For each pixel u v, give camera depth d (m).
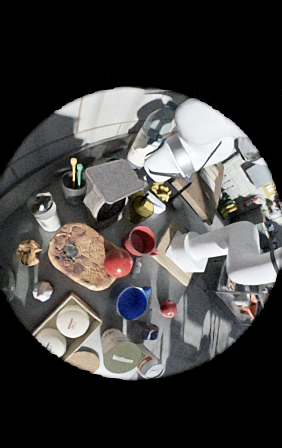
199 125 0.105
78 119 0.227
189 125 0.113
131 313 0.291
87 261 0.240
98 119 0.277
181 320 1.374
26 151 0.185
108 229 0.380
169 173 0.203
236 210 2.645
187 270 0.452
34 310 0.225
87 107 0.210
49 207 0.207
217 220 2.452
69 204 0.344
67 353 0.203
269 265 0.132
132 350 0.212
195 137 0.124
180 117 0.114
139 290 0.312
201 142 0.128
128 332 0.313
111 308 0.316
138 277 0.379
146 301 0.288
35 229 0.282
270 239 1.940
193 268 0.399
